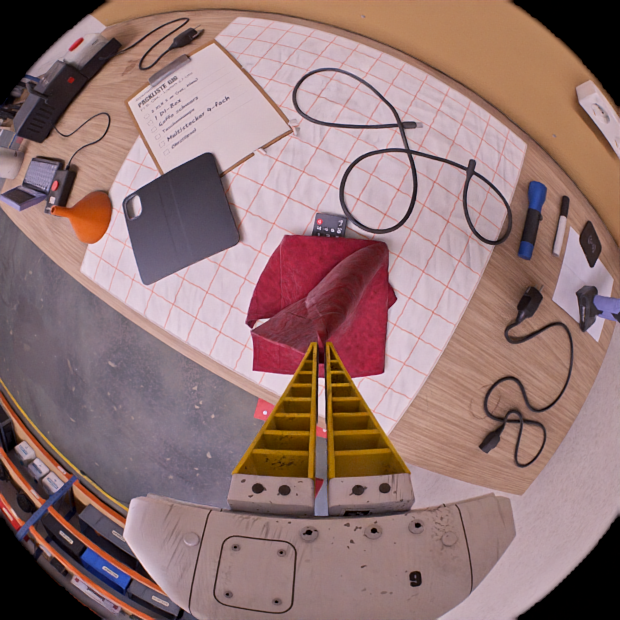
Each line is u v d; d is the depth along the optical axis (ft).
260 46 1.209
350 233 1.362
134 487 5.041
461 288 1.377
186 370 4.542
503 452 1.509
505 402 1.458
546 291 1.357
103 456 4.965
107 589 3.063
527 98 0.926
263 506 0.291
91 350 4.589
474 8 0.495
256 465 0.372
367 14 0.949
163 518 0.246
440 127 1.257
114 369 4.614
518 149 1.241
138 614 2.240
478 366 1.432
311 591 0.181
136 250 1.360
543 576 0.699
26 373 4.814
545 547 1.007
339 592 0.178
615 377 1.302
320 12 1.053
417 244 1.356
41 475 4.430
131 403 4.695
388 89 1.237
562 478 1.393
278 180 1.337
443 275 1.372
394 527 0.243
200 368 4.526
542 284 1.352
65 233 1.406
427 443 1.505
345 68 1.225
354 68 1.223
